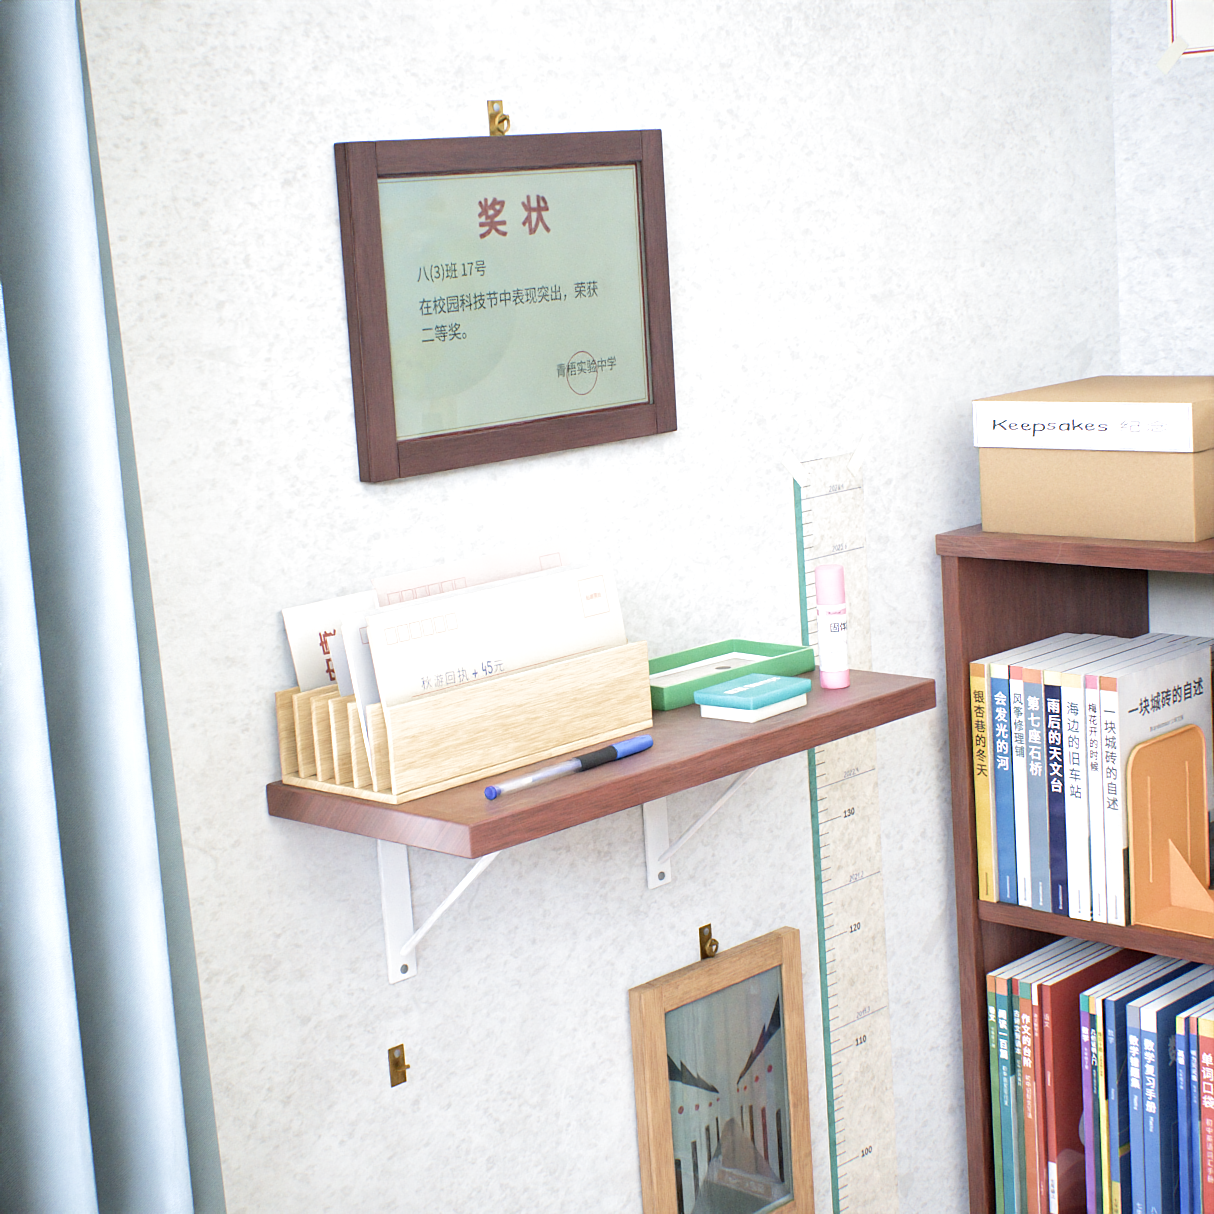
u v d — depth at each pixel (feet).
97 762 4.290
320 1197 5.292
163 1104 4.328
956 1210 7.051
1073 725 6.454
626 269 5.721
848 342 6.400
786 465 6.246
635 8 5.731
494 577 5.258
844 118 6.320
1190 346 7.177
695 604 6.038
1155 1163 6.504
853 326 6.410
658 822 5.973
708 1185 6.174
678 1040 6.051
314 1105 5.261
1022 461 6.497
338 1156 5.321
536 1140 5.767
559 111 5.576
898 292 6.539
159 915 4.253
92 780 4.311
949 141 6.654
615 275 5.696
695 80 5.899
